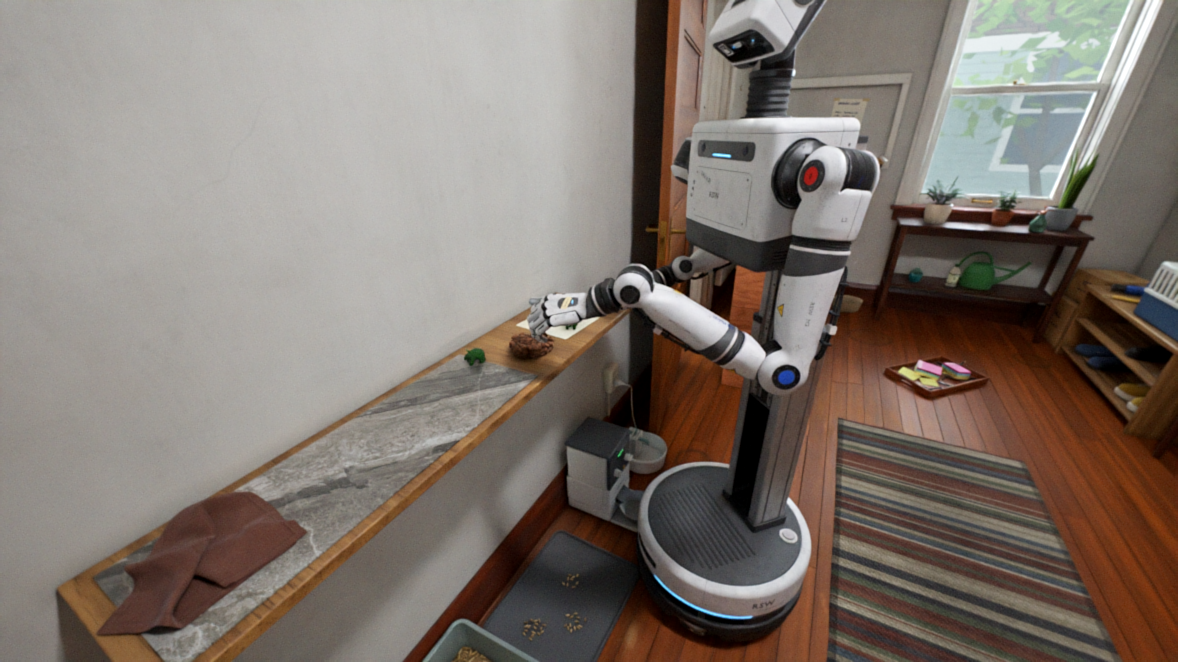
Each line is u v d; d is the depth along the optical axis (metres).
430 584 1.139
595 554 1.553
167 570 0.507
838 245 0.682
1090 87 2.603
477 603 1.323
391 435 0.756
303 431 0.754
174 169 0.538
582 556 1.547
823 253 0.686
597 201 1.532
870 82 2.981
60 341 0.481
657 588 1.311
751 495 1.434
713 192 0.893
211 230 0.583
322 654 0.879
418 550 1.072
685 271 1.157
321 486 0.651
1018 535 1.570
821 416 2.247
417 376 0.941
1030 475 1.832
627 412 2.218
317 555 0.544
